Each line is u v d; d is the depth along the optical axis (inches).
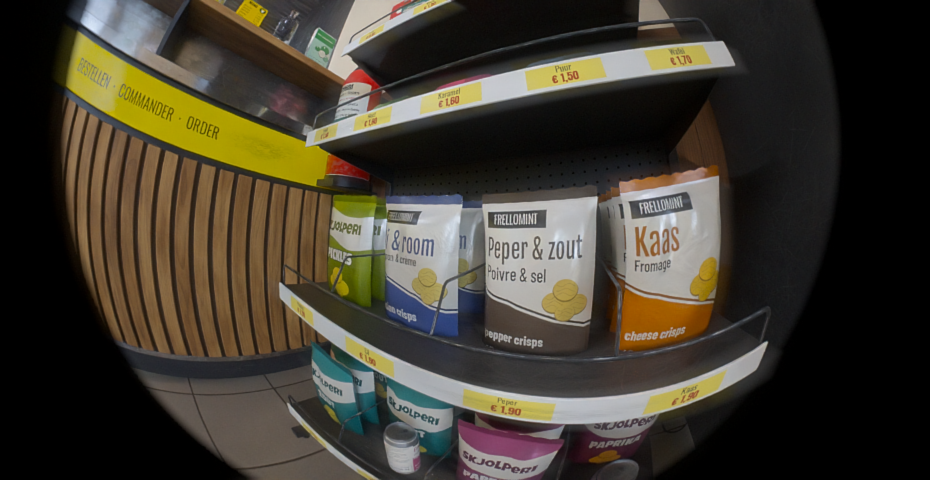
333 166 24.89
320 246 26.35
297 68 26.60
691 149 13.37
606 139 15.10
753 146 6.42
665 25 16.67
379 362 6.96
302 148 26.65
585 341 6.67
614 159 15.98
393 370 6.56
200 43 16.12
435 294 9.99
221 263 14.14
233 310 13.54
